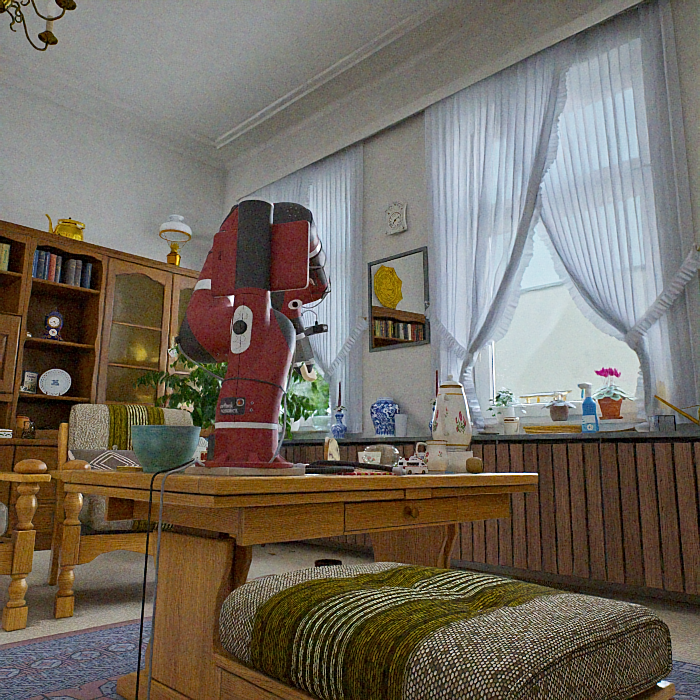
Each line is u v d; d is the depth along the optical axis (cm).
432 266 390.5
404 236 420.3
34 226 465.7
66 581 231.6
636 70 315.8
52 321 438.6
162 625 145.0
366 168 457.1
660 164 301.4
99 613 237.1
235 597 89.4
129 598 263.0
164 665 142.0
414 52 430.1
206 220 578.9
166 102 495.2
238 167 584.9
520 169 351.7
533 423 332.6
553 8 361.4
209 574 134.5
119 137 524.9
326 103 493.0
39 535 393.8
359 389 426.0
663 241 293.9
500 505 184.0
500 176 360.5
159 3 387.5
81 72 458.1
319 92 478.4
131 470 151.5
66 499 237.0
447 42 416.1
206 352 144.7
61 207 482.1
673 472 257.0
